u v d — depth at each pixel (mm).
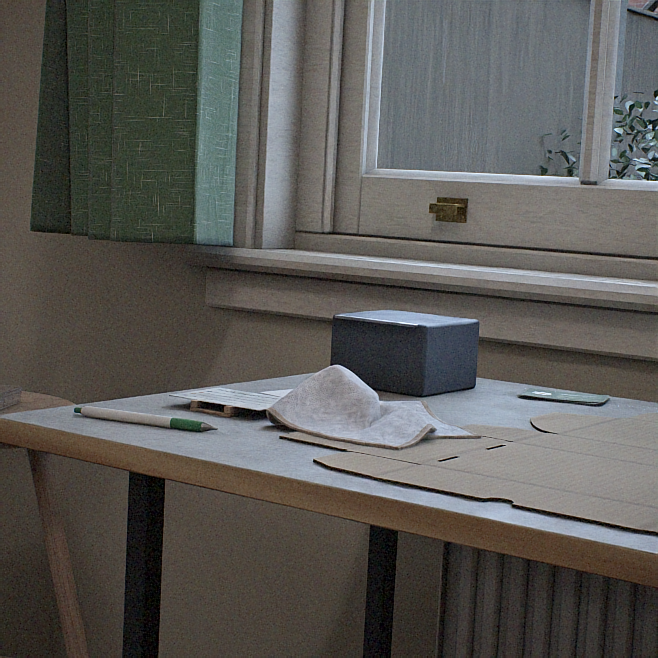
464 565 1681
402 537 1845
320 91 1976
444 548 1696
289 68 1965
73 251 2173
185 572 2073
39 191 1910
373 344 1480
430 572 1823
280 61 1947
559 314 1678
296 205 2010
